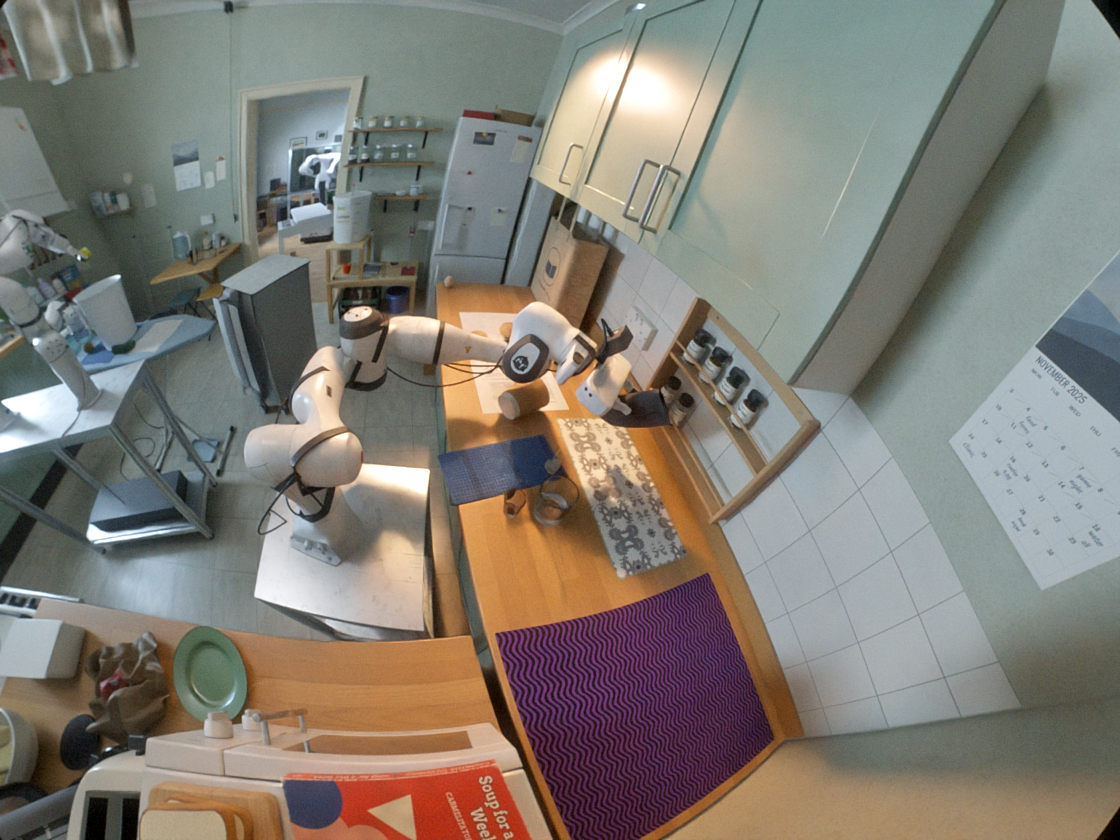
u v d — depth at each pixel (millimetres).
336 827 94
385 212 2223
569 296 1220
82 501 567
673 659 572
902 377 342
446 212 1886
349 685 383
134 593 564
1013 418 138
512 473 815
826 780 199
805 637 482
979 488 188
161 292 1495
